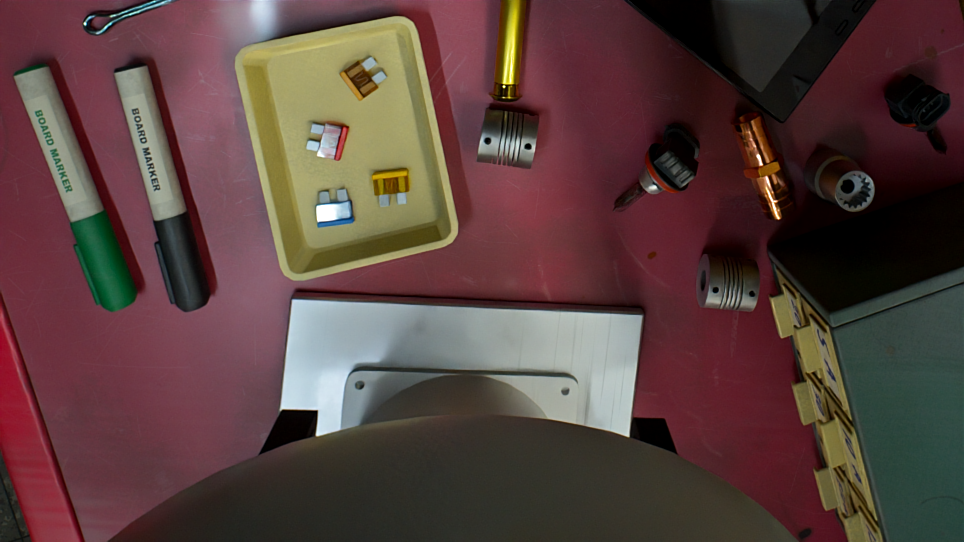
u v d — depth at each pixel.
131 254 0.468
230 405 0.480
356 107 0.483
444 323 0.489
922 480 0.439
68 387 0.465
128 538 0.067
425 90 0.469
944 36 0.546
